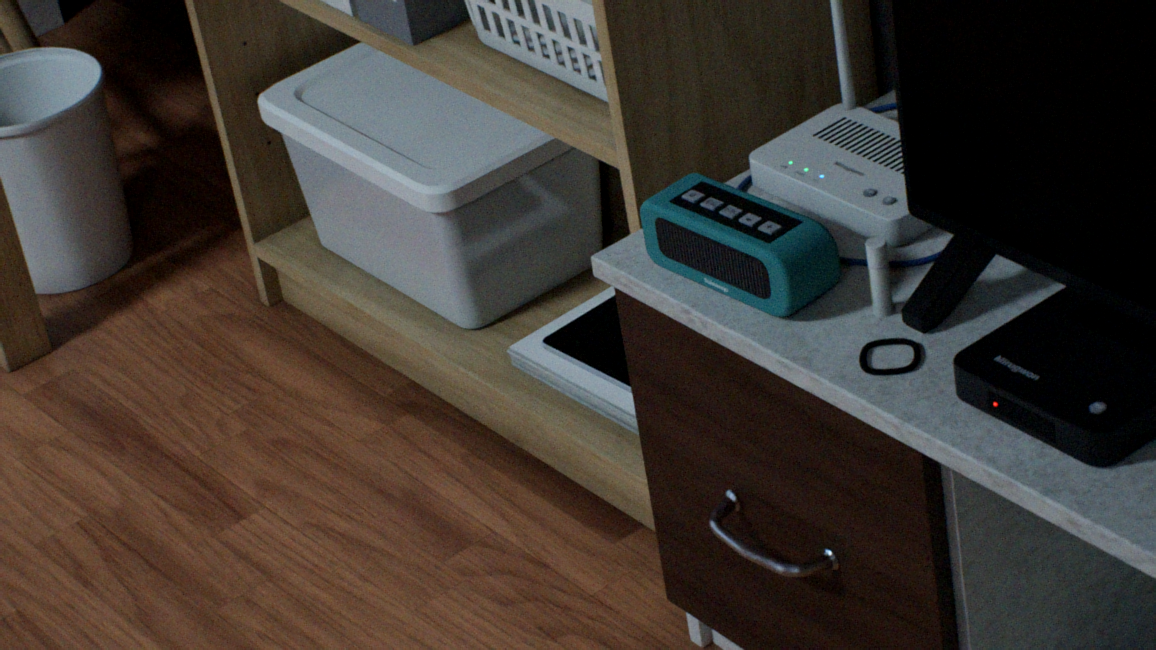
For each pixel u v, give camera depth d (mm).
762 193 2639
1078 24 2195
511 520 3052
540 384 3096
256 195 3410
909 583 2438
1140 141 2199
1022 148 2314
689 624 2832
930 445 2297
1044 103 2268
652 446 2686
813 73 2776
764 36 2719
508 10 2832
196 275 3567
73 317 3528
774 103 2758
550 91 2809
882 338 2417
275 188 3423
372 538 3063
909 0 2344
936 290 2408
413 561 3019
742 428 2542
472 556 3011
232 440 3256
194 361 3404
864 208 2533
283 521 3113
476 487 3111
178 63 4051
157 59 4070
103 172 3533
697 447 2620
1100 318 2333
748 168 2767
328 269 3358
